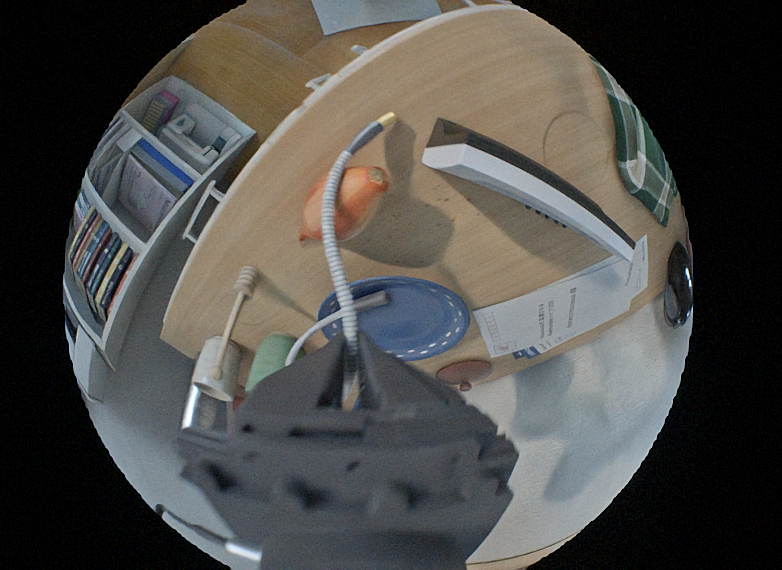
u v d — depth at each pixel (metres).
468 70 0.109
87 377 0.184
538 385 0.377
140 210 0.576
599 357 0.315
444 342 0.293
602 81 0.066
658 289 0.225
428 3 0.424
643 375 0.223
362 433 0.058
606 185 0.146
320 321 0.256
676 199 0.098
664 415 0.114
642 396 0.205
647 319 0.257
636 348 0.259
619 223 0.169
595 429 0.254
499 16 0.065
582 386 0.315
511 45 0.085
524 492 0.275
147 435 0.442
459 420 0.057
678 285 0.141
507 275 0.235
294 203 0.191
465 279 0.243
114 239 0.372
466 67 0.108
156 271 0.696
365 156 0.162
